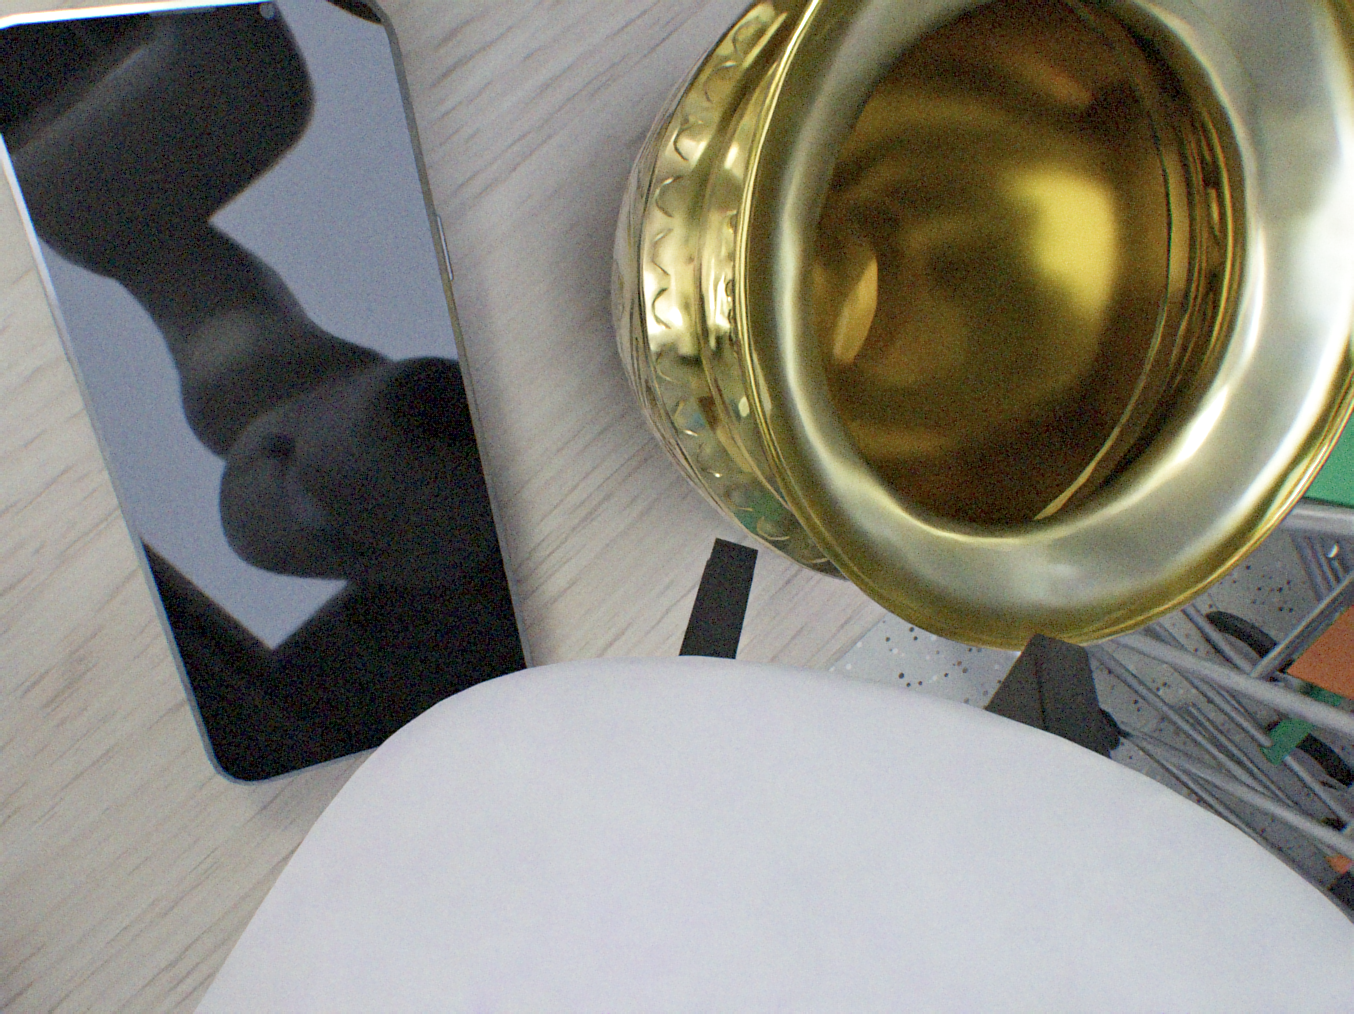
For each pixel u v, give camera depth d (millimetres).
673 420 143
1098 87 167
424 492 190
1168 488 140
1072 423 187
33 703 186
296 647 190
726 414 137
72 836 194
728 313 130
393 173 174
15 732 186
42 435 175
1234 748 1463
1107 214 181
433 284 181
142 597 187
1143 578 135
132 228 163
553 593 214
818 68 103
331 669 193
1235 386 141
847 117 111
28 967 197
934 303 214
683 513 219
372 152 172
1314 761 1588
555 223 195
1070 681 75
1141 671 1569
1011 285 203
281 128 166
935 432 209
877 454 211
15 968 196
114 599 186
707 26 195
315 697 194
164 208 164
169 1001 208
